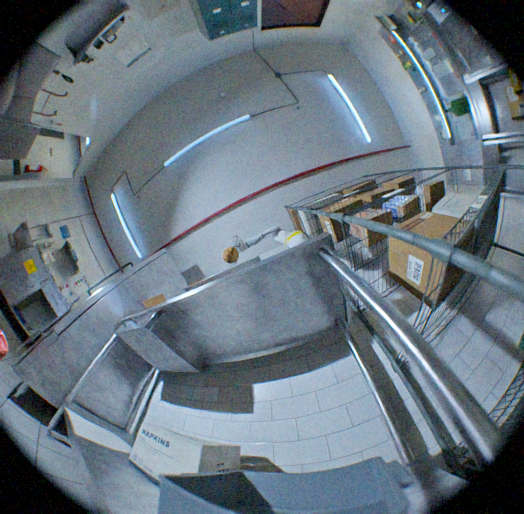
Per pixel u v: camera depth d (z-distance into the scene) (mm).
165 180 1754
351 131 1485
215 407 422
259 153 1687
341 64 869
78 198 1391
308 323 605
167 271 1494
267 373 553
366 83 990
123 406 298
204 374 644
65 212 1073
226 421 343
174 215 1957
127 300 839
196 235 2079
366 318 565
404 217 459
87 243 1609
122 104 804
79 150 1066
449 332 197
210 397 483
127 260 2213
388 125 1319
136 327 468
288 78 1155
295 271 506
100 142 1107
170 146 1559
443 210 255
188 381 607
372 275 783
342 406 272
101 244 1986
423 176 1426
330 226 816
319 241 442
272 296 542
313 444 176
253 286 525
